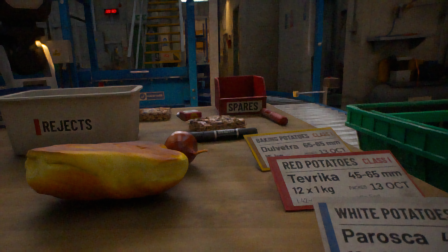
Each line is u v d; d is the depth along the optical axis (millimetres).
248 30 7360
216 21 2038
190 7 2076
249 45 7436
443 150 472
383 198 238
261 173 393
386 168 328
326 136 452
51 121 505
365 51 4061
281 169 332
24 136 512
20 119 503
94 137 515
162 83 2267
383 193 305
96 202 336
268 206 307
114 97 495
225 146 521
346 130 1398
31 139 514
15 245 263
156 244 253
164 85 2271
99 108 500
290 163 338
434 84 3850
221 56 10966
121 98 497
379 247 210
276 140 442
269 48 7458
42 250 254
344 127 1472
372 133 639
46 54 1295
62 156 282
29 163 314
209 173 402
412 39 3996
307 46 2386
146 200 334
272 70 7575
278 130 613
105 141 517
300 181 319
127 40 10879
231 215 293
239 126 622
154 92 2280
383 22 3982
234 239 254
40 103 496
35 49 1243
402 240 212
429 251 205
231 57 9022
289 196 305
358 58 4104
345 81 4463
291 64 6614
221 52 10935
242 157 460
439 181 511
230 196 333
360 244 212
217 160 452
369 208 232
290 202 300
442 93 3822
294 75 6467
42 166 286
